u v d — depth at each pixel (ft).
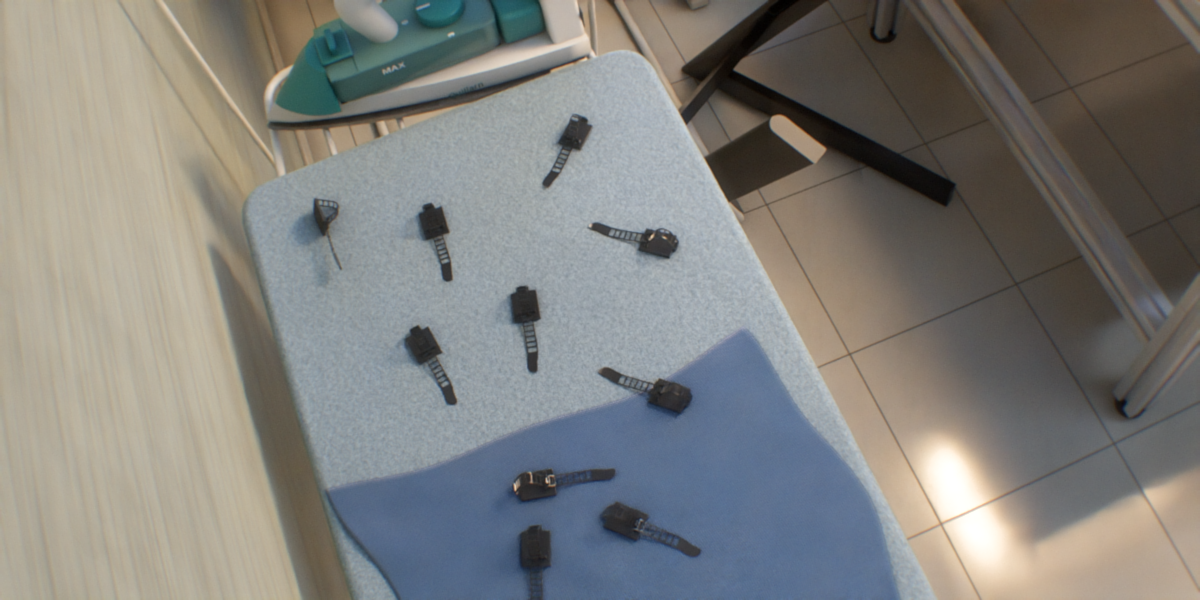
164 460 2.123
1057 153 5.415
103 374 1.972
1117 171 6.170
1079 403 5.583
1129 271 5.124
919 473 5.519
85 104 2.481
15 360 1.614
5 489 1.423
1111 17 6.668
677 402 2.722
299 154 6.425
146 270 2.499
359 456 2.759
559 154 3.093
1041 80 6.503
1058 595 5.161
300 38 7.257
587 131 3.115
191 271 2.913
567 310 2.881
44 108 2.175
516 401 2.783
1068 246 5.991
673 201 2.994
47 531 1.499
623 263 2.926
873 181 6.306
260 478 2.792
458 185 3.090
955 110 6.467
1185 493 5.302
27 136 2.018
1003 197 6.172
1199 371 5.579
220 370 2.822
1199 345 4.783
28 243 1.838
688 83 6.747
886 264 6.062
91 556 1.612
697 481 2.639
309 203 3.118
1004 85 5.635
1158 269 5.868
